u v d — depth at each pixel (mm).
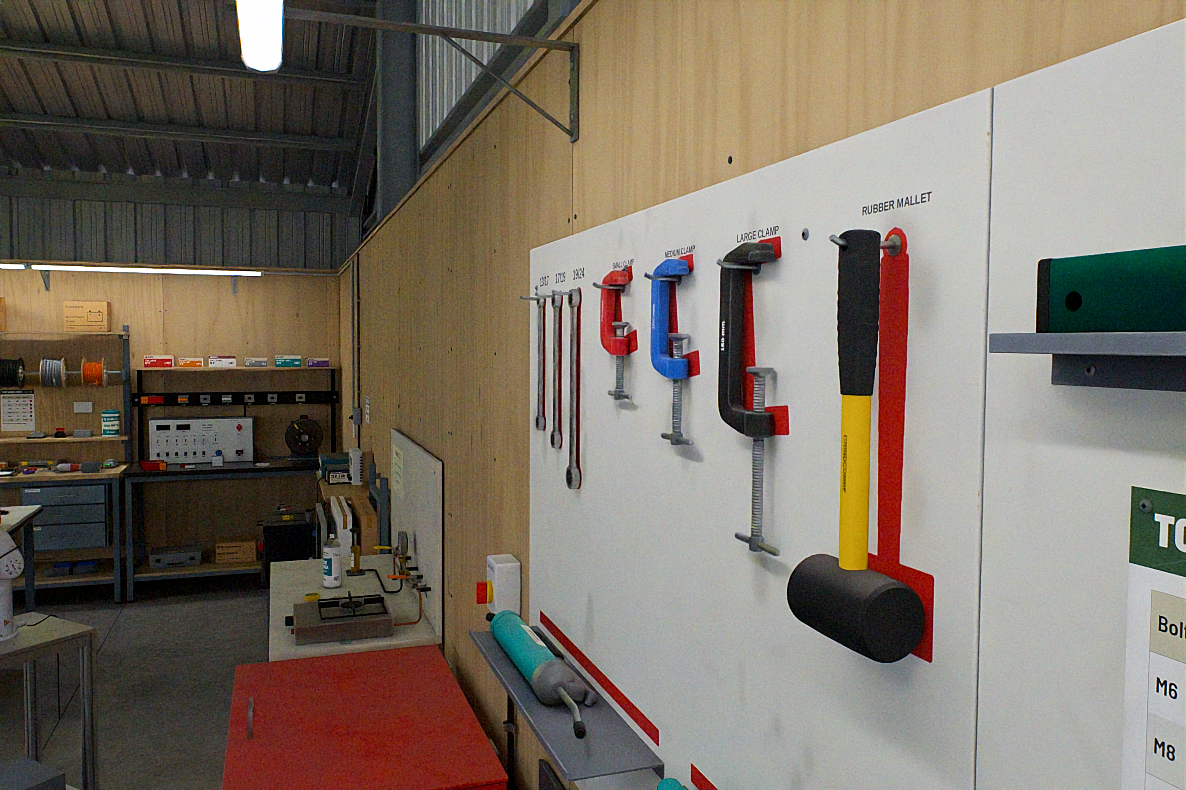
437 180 2949
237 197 7307
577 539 1495
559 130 1691
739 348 944
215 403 6830
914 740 708
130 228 7064
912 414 707
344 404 6971
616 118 1412
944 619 675
